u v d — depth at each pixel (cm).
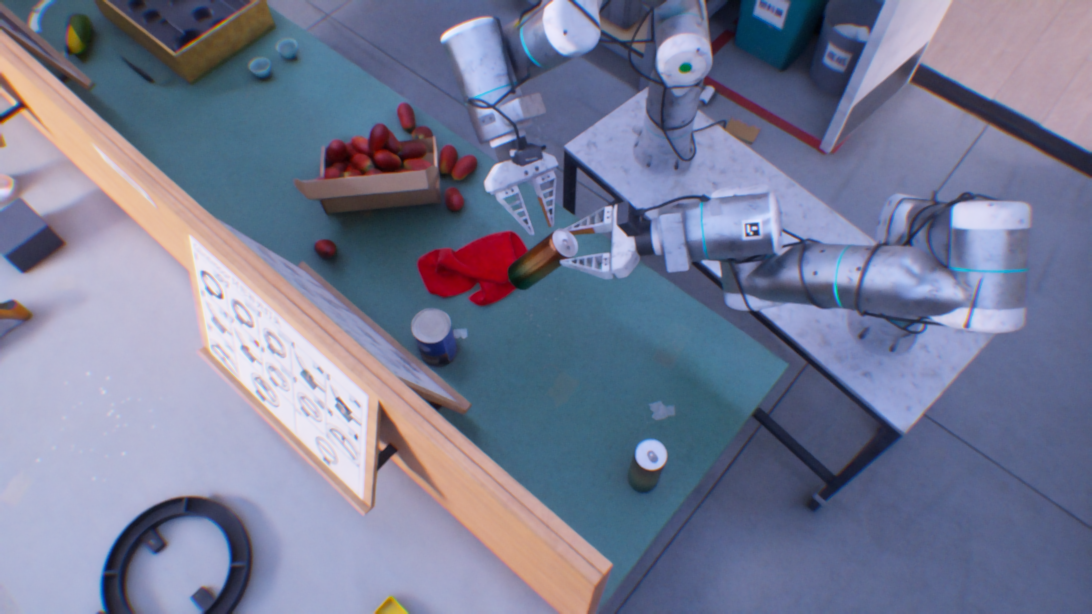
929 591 209.0
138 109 193.1
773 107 297.4
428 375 139.4
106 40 206.0
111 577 136.5
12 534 140.7
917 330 176.0
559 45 123.1
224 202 178.2
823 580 211.0
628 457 146.9
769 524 218.8
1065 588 208.7
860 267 116.5
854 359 173.4
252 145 186.6
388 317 162.6
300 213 176.3
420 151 176.7
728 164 201.6
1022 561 212.5
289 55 198.6
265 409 136.4
